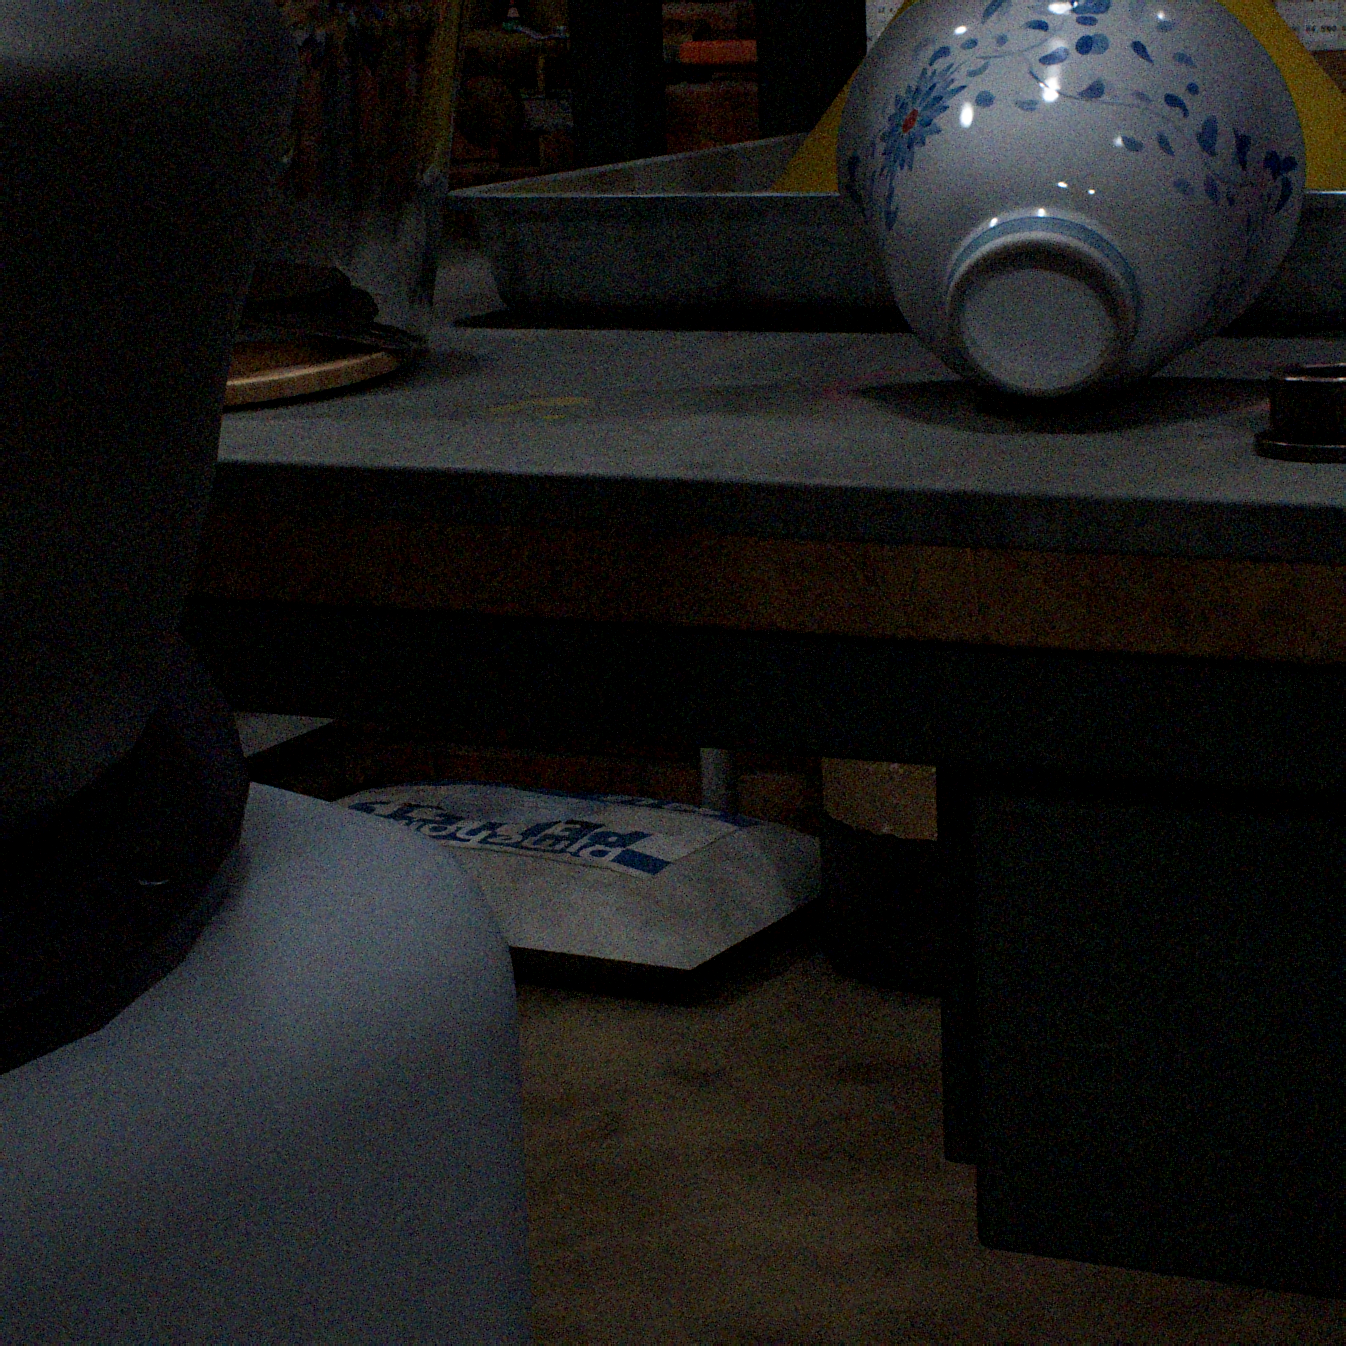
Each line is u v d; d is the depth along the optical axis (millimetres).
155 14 263
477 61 3332
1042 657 641
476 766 3716
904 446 685
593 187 1003
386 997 317
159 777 321
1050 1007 651
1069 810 642
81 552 277
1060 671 640
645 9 1214
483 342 895
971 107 711
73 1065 284
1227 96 723
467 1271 329
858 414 734
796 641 664
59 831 309
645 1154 2672
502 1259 336
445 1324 327
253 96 274
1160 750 634
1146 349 714
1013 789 651
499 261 934
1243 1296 2353
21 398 262
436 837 3221
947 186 706
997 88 710
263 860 327
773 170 1120
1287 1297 2349
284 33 283
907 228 715
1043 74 709
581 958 3064
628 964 3040
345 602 702
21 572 270
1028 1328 2313
